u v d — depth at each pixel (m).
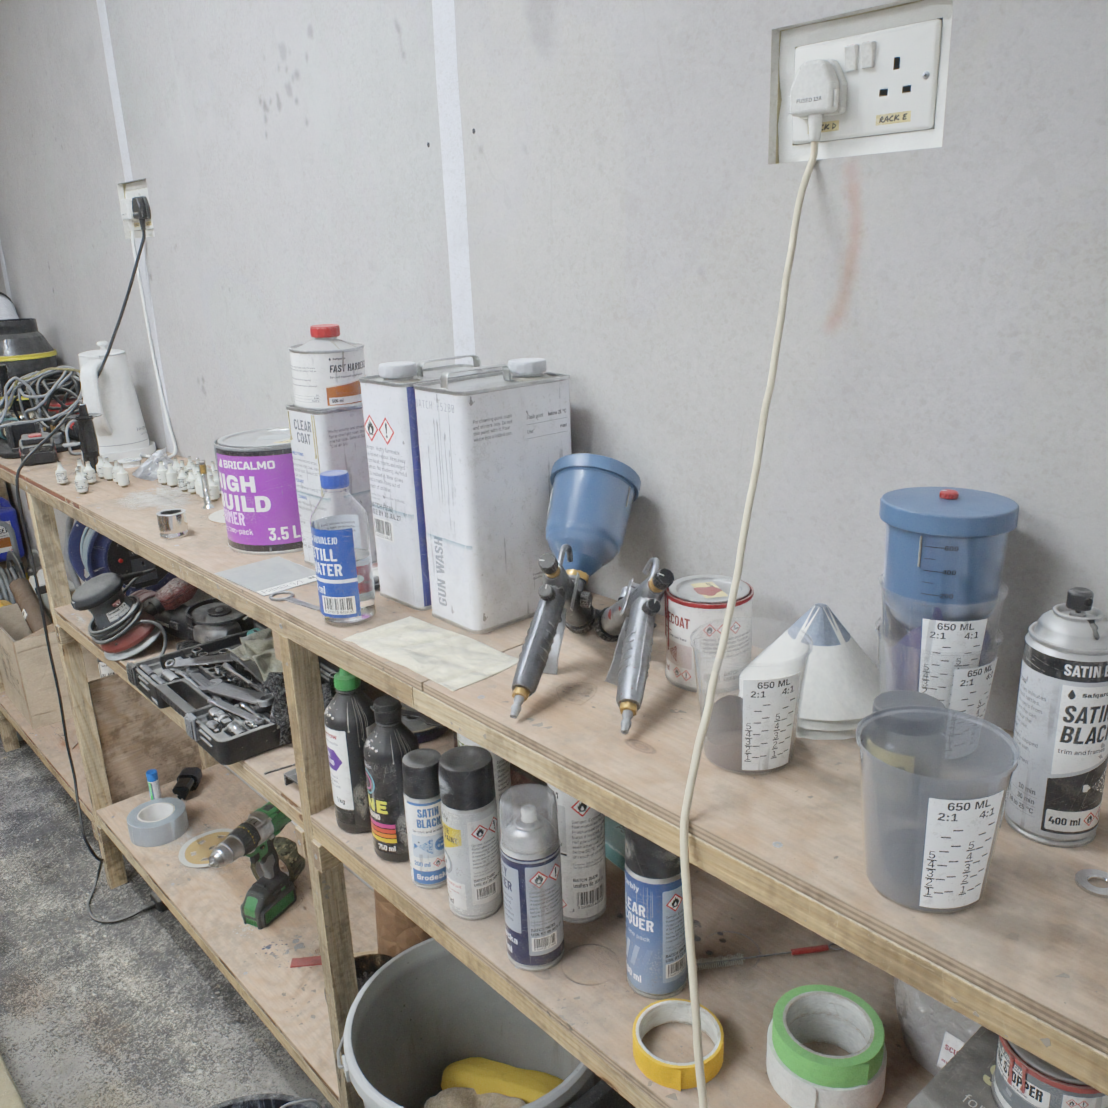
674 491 1.152
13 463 2.291
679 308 1.083
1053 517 0.832
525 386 1.143
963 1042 0.878
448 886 1.153
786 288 0.894
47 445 2.256
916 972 0.649
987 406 0.852
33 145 2.581
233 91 1.717
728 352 1.047
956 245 0.840
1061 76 0.751
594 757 0.885
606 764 0.872
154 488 1.988
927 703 0.778
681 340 1.091
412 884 1.214
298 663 1.310
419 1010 1.560
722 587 1.020
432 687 1.039
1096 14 0.725
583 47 1.100
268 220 1.730
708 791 0.824
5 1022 2.046
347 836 1.319
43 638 2.831
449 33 1.260
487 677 1.056
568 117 1.141
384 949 1.685
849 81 0.890
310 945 1.900
